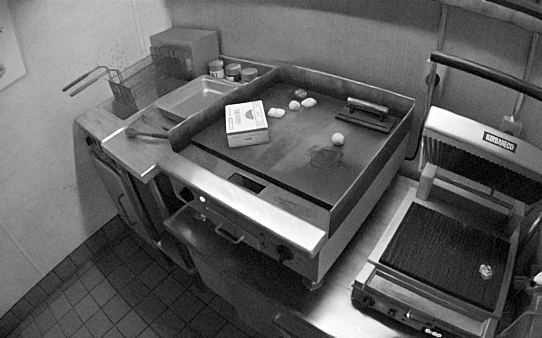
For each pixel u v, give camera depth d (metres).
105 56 1.458
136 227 1.704
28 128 1.204
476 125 0.670
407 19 0.985
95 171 1.664
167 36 1.540
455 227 0.913
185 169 0.970
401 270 0.825
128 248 1.878
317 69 1.340
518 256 1.087
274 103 1.268
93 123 1.336
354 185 0.804
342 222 0.837
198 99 1.425
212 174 0.949
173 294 1.641
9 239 1.229
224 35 1.537
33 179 1.308
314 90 1.332
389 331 0.837
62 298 1.539
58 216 1.509
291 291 0.962
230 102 1.209
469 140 0.672
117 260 1.801
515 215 0.829
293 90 1.351
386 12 1.015
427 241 0.884
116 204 1.746
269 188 0.935
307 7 1.186
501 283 0.741
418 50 1.029
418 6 0.932
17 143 1.169
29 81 1.125
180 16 1.642
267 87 1.363
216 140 1.089
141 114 1.358
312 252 0.737
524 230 1.111
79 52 1.313
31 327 1.334
